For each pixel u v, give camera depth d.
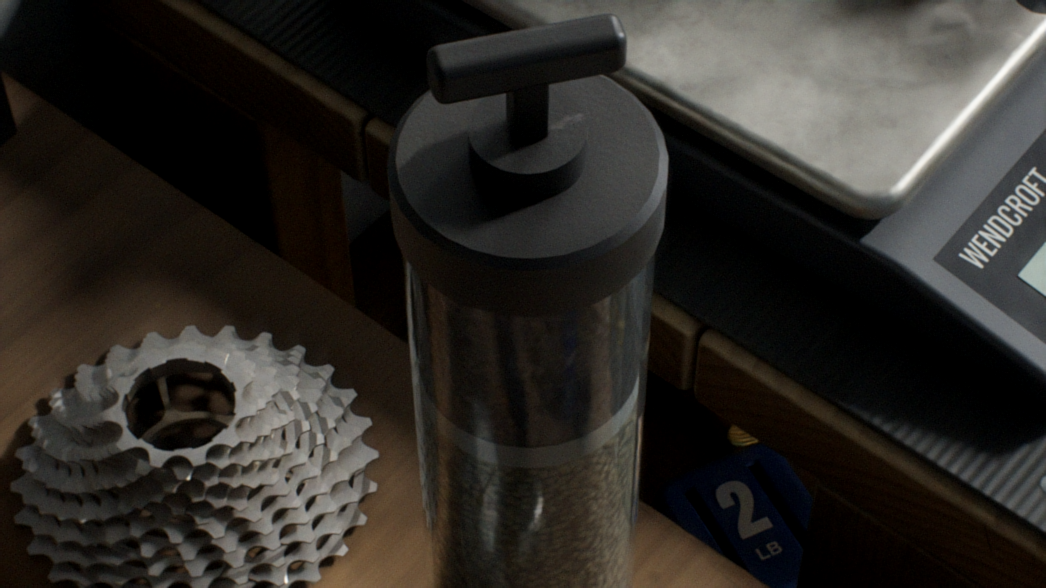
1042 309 0.738
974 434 0.740
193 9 0.845
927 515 0.745
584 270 0.530
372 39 0.833
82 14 0.906
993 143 0.764
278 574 0.747
